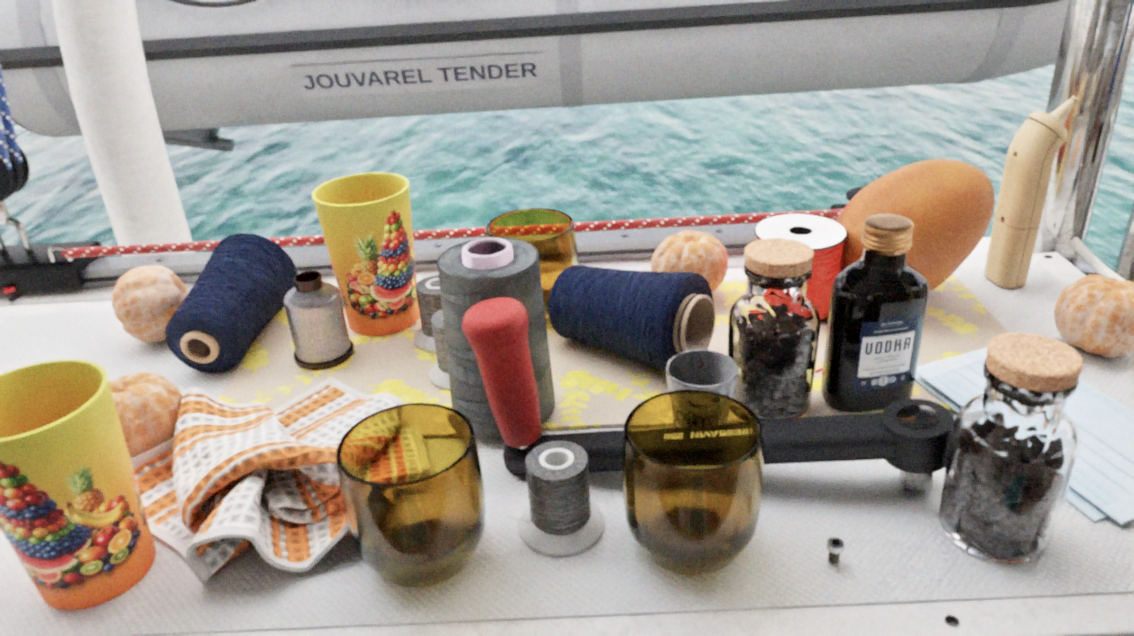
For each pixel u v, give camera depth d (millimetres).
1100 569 477
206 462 549
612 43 1653
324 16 1626
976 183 681
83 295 902
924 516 522
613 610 470
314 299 684
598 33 1641
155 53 1636
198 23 1631
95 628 479
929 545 500
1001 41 1668
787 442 530
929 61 1708
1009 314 732
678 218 871
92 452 459
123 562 495
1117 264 963
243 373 708
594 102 1816
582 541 511
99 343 774
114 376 721
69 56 1009
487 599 482
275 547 510
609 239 902
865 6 1603
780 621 459
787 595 473
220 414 608
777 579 484
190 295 707
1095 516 511
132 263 914
